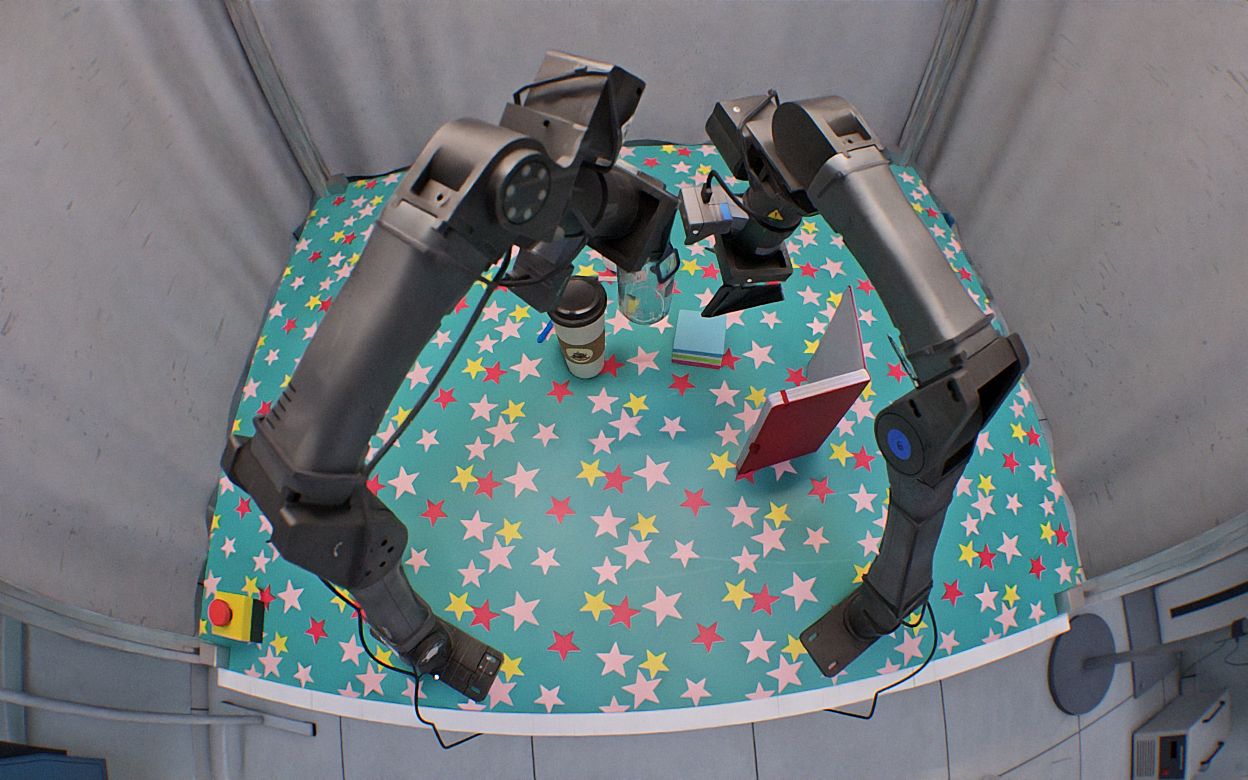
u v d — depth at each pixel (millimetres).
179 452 616
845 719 1167
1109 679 1051
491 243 277
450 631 599
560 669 593
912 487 383
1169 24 266
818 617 615
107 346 468
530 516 692
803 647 597
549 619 624
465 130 250
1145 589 1191
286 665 574
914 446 347
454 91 915
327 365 245
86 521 398
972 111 811
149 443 548
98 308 448
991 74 716
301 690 560
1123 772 868
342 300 251
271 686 558
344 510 277
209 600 609
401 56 827
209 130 646
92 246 420
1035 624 574
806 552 659
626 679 586
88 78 324
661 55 902
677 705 568
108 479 458
